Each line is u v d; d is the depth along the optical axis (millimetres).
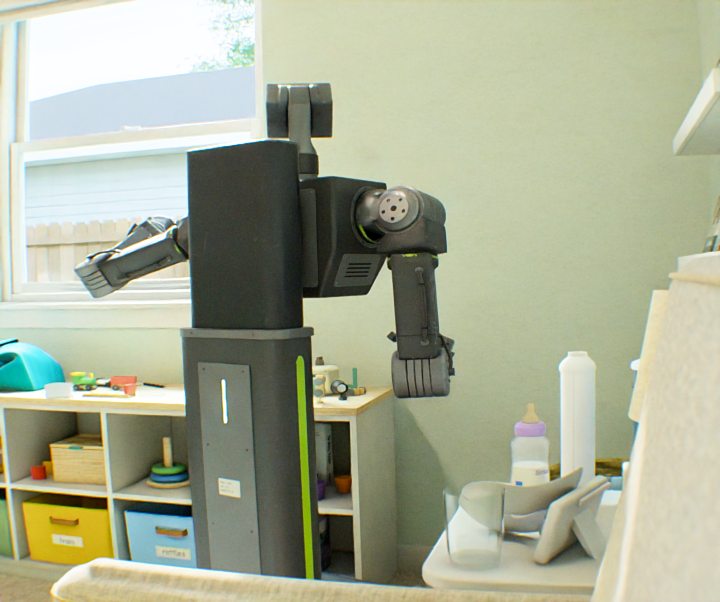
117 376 2377
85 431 2590
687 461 355
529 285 2249
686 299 502
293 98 1507
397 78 2318
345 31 2350
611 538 632
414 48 2302
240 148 1350
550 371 2243
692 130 1572
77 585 863
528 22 2218
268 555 1339
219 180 1377
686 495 334
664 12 2123
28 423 2358
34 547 2269
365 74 2341
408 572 2344
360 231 1452
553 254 2229
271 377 1320
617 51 2161
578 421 1207
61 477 2278
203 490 1411
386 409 2265
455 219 2293
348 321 2381
